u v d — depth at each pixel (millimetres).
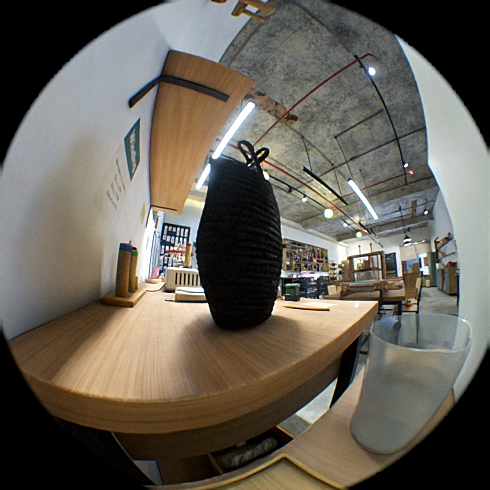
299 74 1014
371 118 1328
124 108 143
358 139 1862
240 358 125
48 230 71
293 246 5844
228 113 348
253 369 105
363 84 830
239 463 148
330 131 1889
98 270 238
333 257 7922
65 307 102
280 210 5281
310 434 61
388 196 3065
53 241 83
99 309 174
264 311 239
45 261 68
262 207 228
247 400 80
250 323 224
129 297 277
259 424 132
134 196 466
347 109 1356
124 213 391
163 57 120
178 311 296
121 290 260
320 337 168
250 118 1866
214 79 227
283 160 2839
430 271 3768
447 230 1995
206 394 68
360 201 3913
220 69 198
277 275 260
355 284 1227
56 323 65
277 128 2038
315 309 340
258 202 222
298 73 1002
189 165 589
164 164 559
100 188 190
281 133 2139
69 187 97
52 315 68
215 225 196
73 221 126
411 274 2930
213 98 289
